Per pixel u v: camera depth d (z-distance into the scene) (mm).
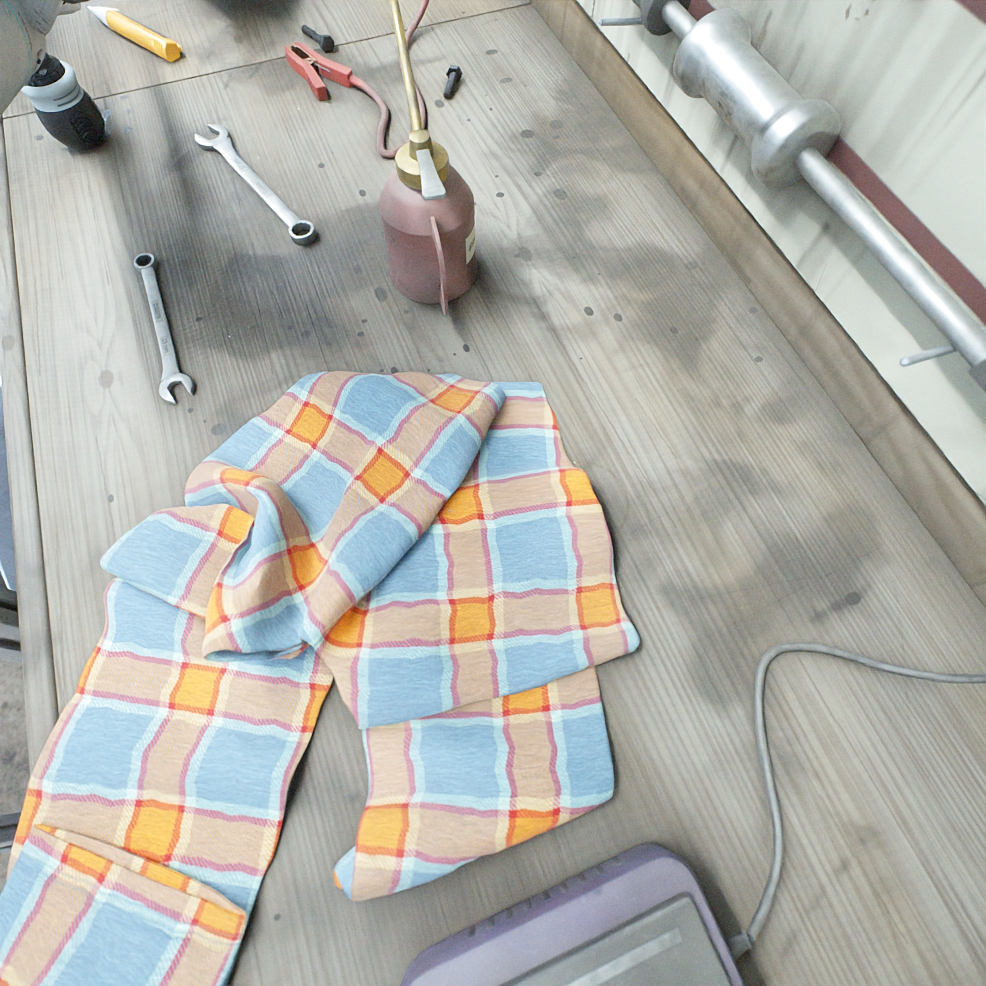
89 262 585
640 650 433
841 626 441
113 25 731
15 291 570
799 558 463
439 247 463
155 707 408
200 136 654
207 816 380
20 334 549
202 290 571
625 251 597
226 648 368
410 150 456
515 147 661
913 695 420
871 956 356
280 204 610
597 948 311
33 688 417
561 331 554
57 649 428
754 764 401
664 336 553
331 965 352
